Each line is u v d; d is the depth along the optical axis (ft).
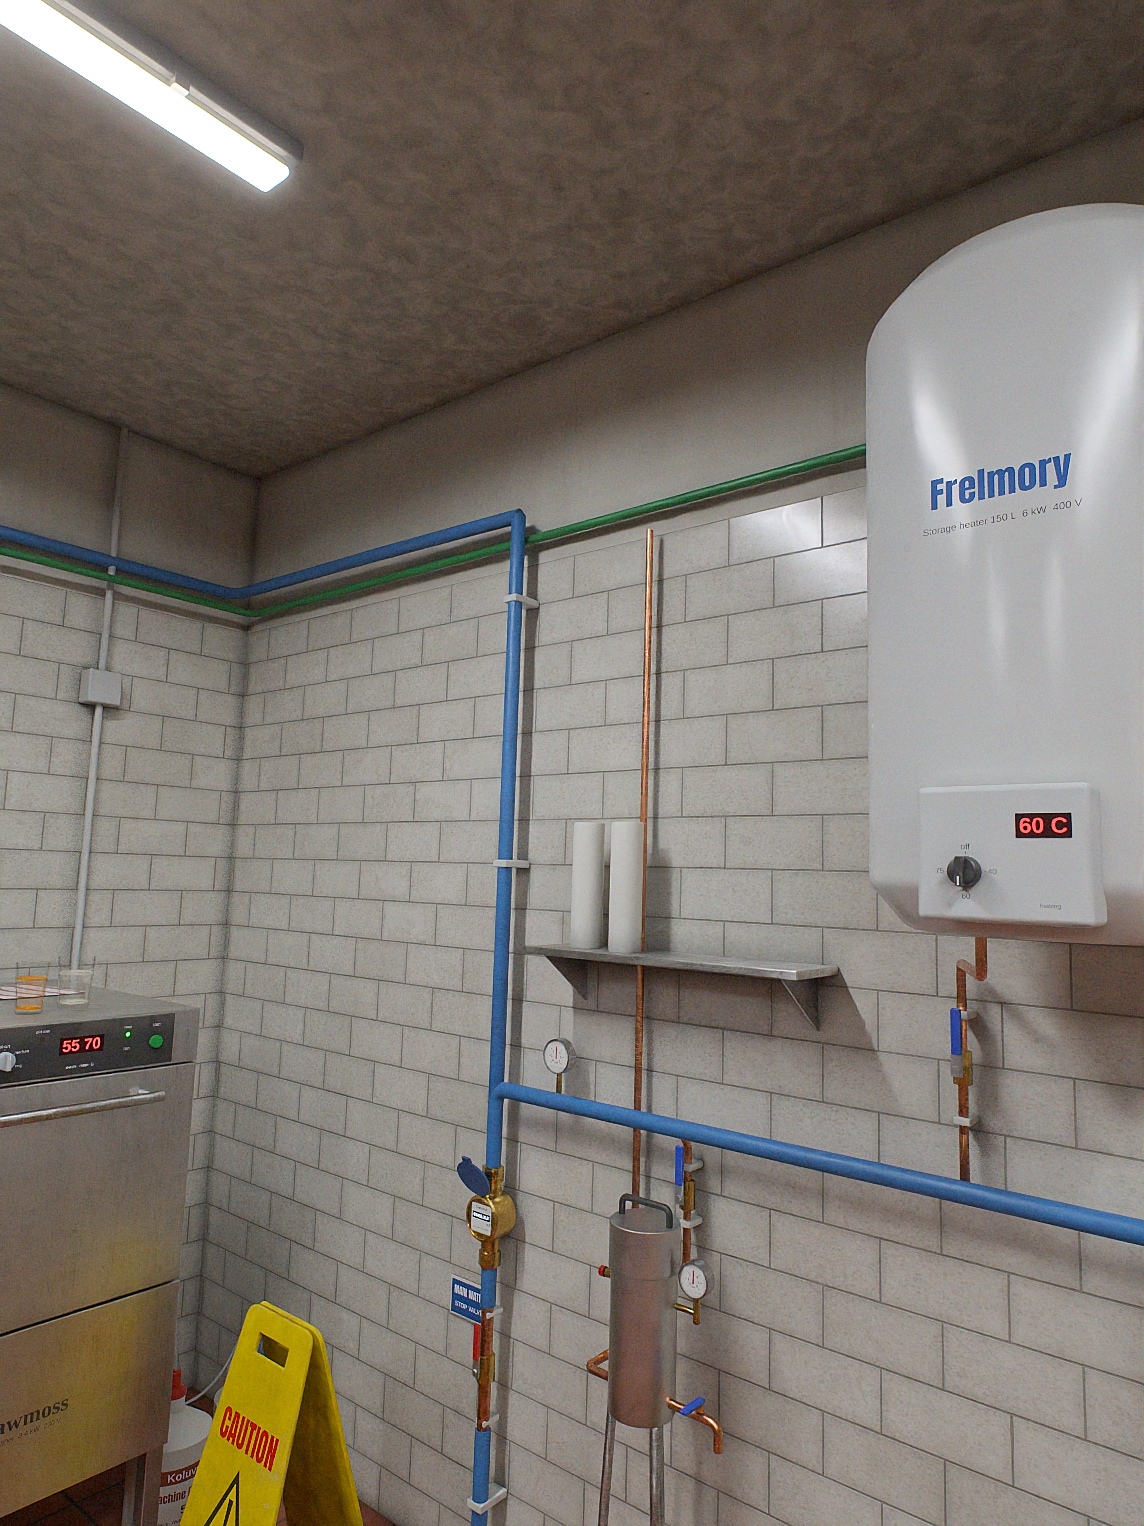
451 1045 7.450
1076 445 3.564
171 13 4.618
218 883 9.563
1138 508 3.494
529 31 4.655
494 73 4.906
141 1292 6.437
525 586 7.513
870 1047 5.398
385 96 5.073
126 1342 6.341
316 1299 8.104
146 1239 6.472
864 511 5.790
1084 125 5.120
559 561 7.316
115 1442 6.252
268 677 9.630
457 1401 7.003
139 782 9.003
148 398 8.451
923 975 5.260
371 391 8.204
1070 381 3.600
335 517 9.220
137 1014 6.515
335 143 5.413
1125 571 3.469
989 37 4.609
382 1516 7.333
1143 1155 4.528
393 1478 7.315
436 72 4.911
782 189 5.662
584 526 7.028
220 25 4.676
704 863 6.211
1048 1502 4.610
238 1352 6.264
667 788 6.458
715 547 6.437
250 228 6.157
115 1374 6.276
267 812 9.373
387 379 7.995
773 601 6.112
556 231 6.094
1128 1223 4.330
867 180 5.569
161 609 9.261
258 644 9.814
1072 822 3.296
